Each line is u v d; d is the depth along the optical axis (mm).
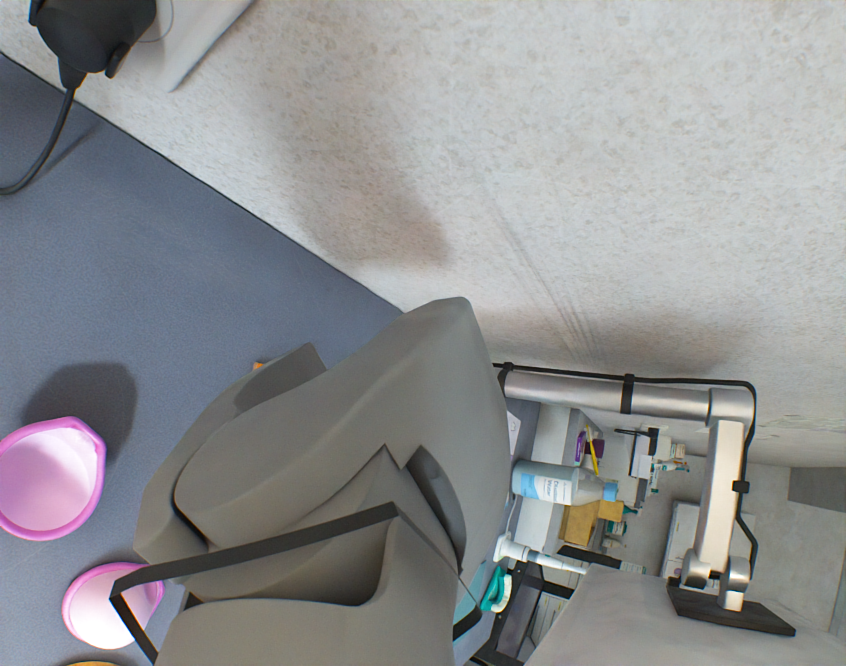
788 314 208
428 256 283
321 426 74
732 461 288
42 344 152
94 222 172
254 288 276
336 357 357
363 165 188
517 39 100
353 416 75
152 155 196
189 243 227
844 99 70
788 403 430
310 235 290
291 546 56
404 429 86
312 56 121
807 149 95
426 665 50
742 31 70
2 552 122
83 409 173
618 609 262
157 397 214
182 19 96
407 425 87
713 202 142
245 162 202
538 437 1024
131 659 176
